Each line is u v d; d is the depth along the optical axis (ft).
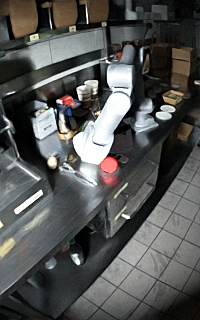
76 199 2.419
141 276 4.209
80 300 3.837
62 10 2.486
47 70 3.707
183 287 3.812
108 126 2.066
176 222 5.274
